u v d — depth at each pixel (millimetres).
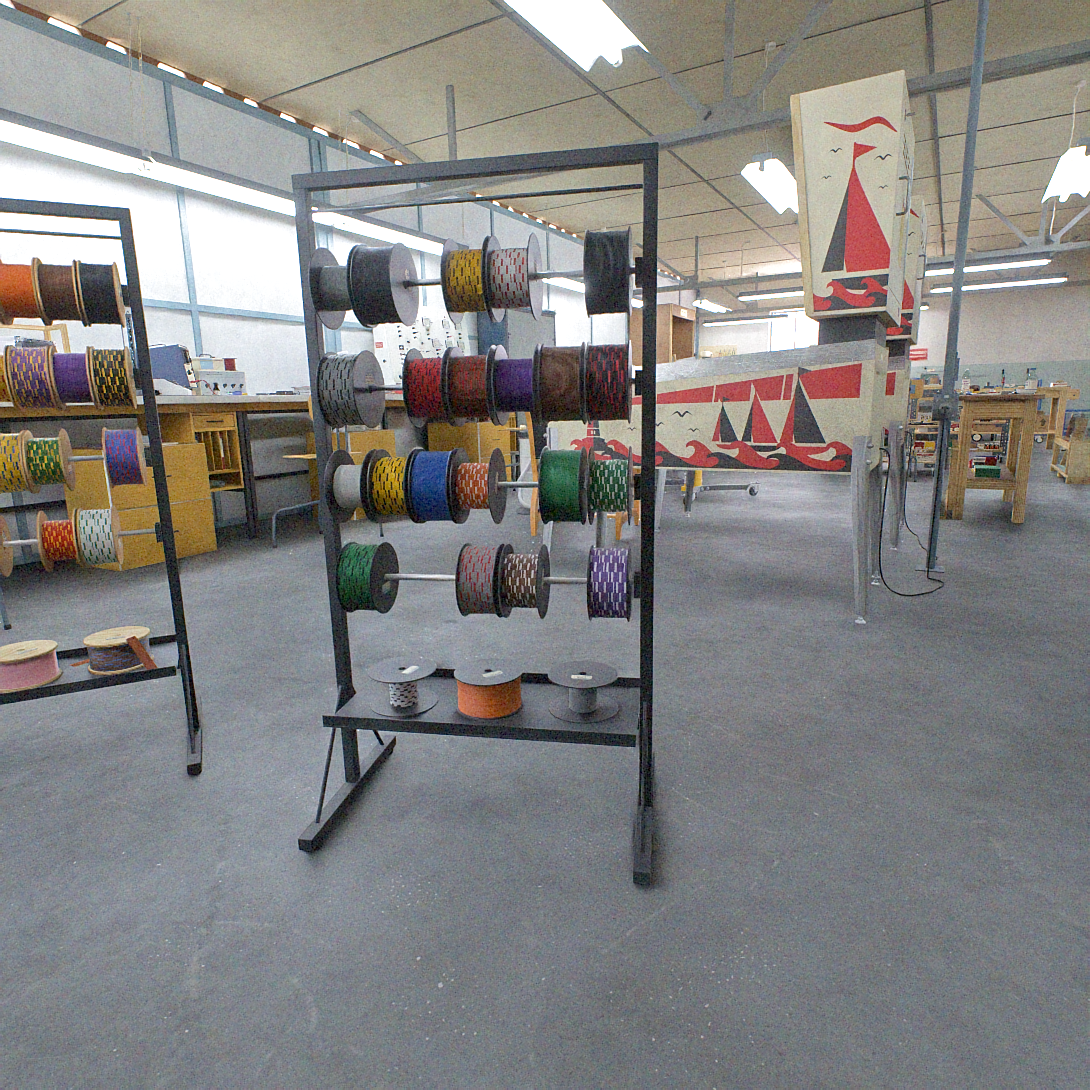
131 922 1150
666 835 1345
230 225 4833
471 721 1339
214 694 2058
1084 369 10743
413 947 1083
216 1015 970
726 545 3937
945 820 1371
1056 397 9439
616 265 1130
